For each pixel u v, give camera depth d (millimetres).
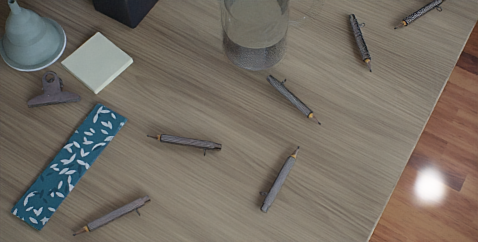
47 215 763
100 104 848
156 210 773
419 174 1612
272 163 806
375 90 865
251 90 865
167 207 775
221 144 809
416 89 866
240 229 760
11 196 782
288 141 823
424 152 1645
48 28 882
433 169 1620
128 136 827
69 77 875
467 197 1580
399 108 850
